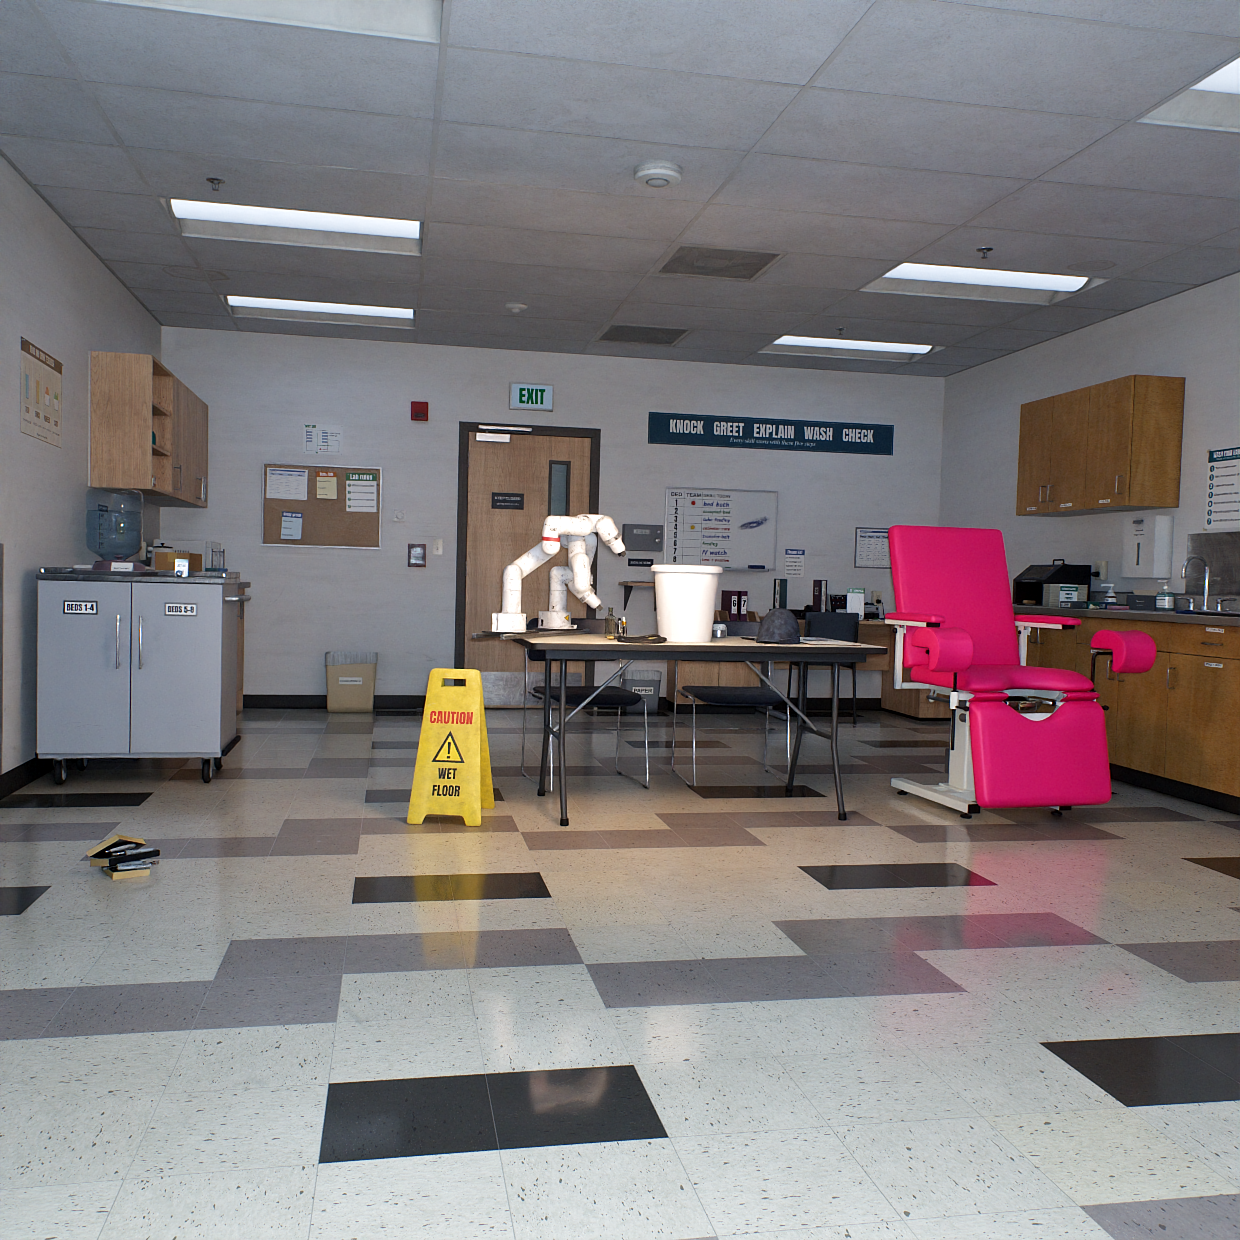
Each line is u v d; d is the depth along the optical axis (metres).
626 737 7.140
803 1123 2.103
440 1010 2.597
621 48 3.608
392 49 3.660
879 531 9.010
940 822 4.816
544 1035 2.470
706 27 3.461
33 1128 2.020
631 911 3.404
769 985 2.813
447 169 4.715
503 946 3.054
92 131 4.431
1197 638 5.328
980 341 7.731
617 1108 2.141
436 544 8.343
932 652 4.654
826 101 3.963
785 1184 1.890
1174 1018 2.679
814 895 3.634
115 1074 2.238
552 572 5.123
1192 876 4.025
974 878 3.905
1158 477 6.311
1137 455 6.281
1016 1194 1.882
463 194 5.018
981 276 6.215
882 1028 2.562
